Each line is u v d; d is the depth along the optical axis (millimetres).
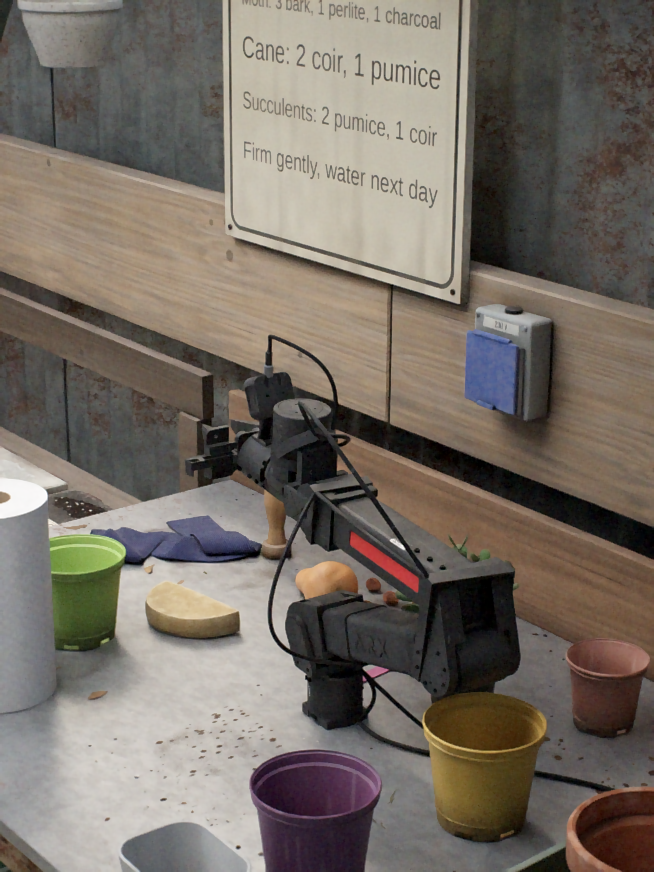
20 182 2990
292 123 2328
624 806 1493
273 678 1988
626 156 2041
